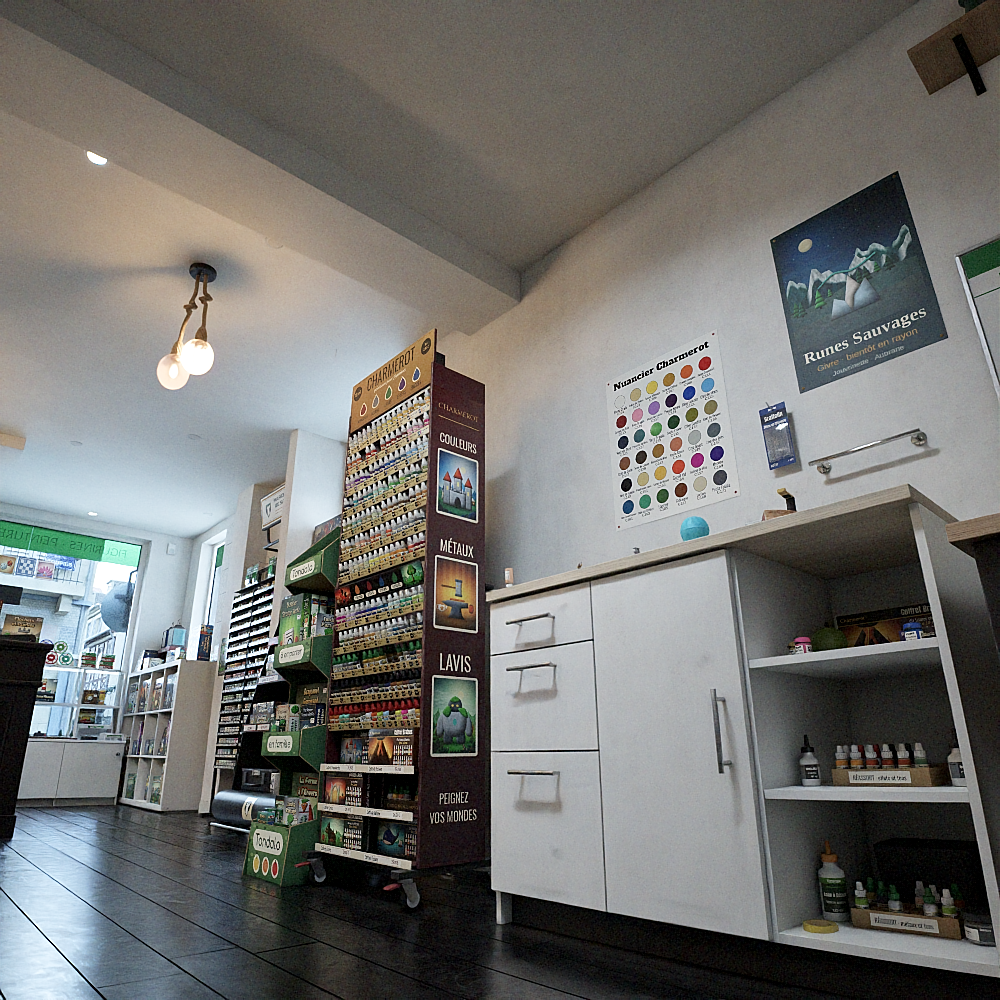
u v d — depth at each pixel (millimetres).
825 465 1946
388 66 2264
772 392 2133
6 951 1454
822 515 1358
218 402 4318
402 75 2297
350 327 3577
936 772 1273
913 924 1209
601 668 1700
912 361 1831
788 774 1436
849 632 1644
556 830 1683
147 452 5018
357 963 1442
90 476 5438
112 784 5613
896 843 1526
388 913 1901
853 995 1175
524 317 3188
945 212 1849
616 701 1643
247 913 1888
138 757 5799
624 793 1565
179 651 5878
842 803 1576
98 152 2359
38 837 3414
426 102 2399
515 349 3182
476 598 2370
